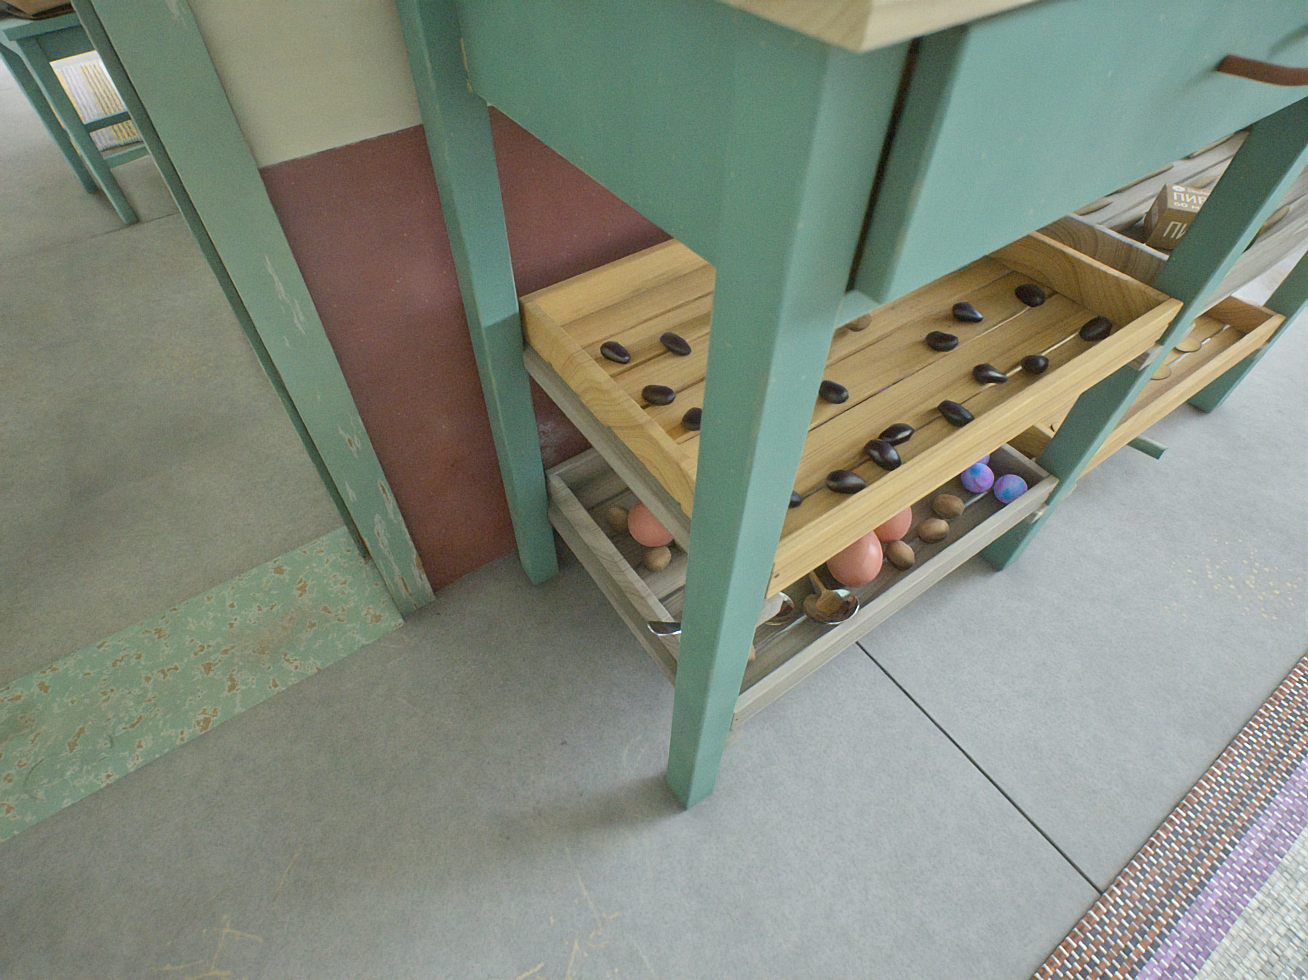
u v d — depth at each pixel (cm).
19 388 126.2
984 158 25.6
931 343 65.5
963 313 67.7
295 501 107.5
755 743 81.8
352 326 63.9
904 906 70.7
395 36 51.2
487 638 91.4
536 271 71.8
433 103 49.0
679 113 31.1
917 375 63.5
